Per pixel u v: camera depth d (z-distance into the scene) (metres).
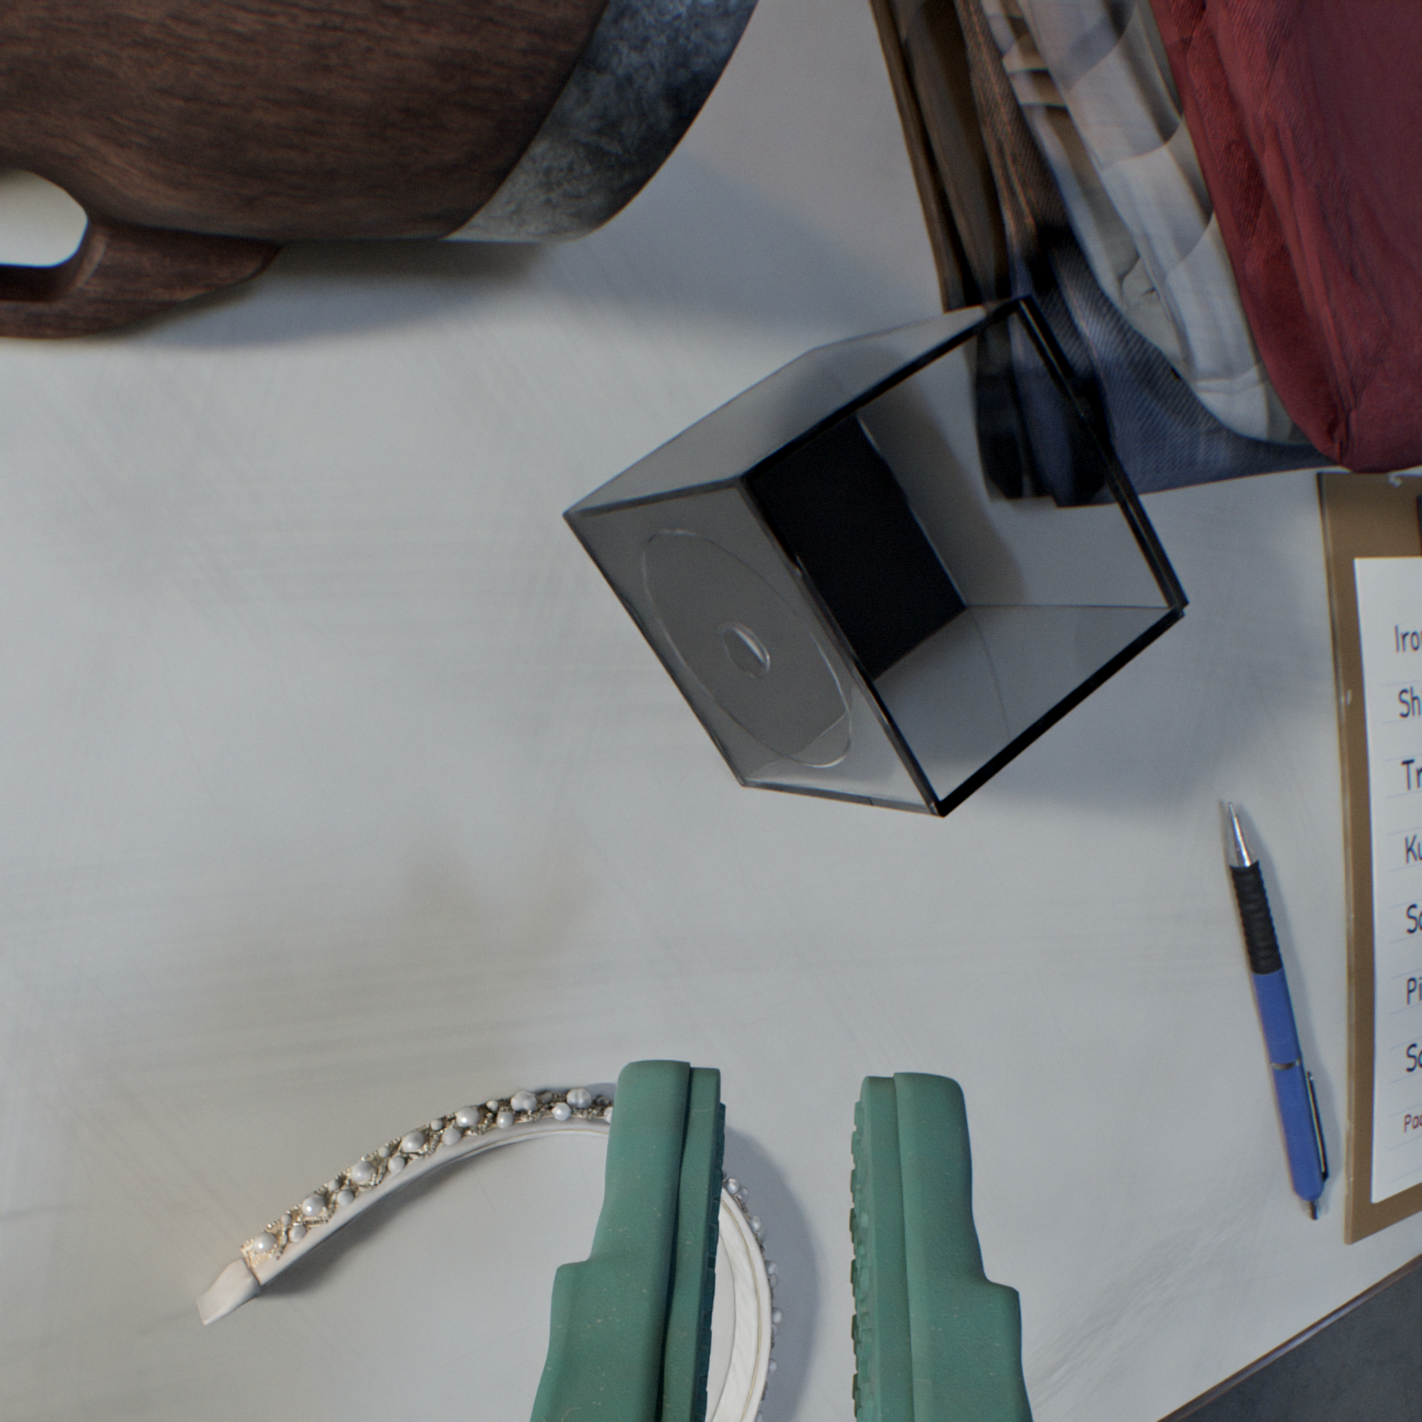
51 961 0.300
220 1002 0.319
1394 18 0.262
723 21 0.182
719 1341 0.404
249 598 0.292
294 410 0.281
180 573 0.284
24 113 0.174
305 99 0.175
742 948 0.369
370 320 0.280
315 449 0.286
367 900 0.325
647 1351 0.146
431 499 0.300
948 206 0.317
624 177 0.210
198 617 0.289
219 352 0.269
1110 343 0.308
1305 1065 0.469
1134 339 0.309
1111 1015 0.426
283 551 0.291
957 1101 0.174
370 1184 0.338
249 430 0.278
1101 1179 0.444
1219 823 0.422
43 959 0.299
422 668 0.313
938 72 0.296
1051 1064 0.422
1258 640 0.407
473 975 0.342
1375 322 0.271
